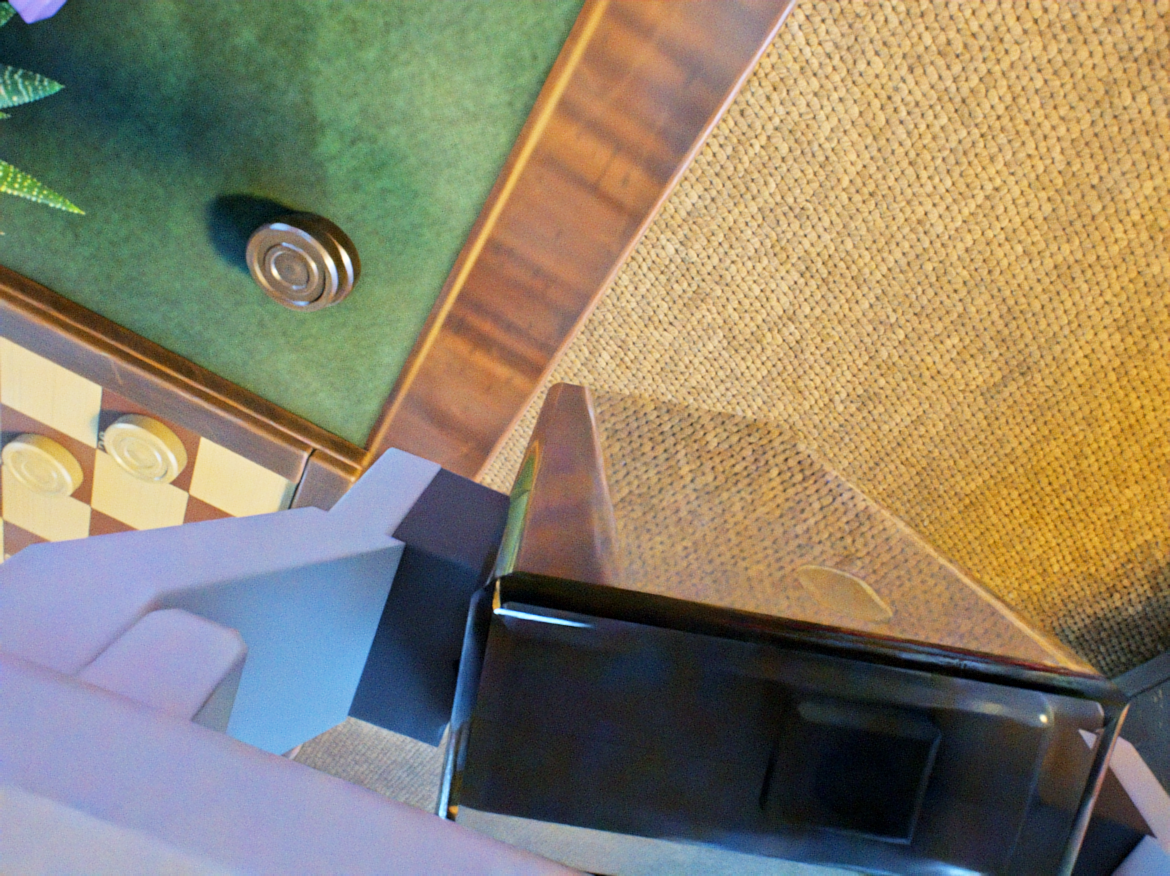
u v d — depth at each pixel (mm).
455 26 223
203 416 312
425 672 68
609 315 1108
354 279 273
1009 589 1257
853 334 1052
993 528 1193
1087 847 68
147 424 323
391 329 289
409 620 67
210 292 296
